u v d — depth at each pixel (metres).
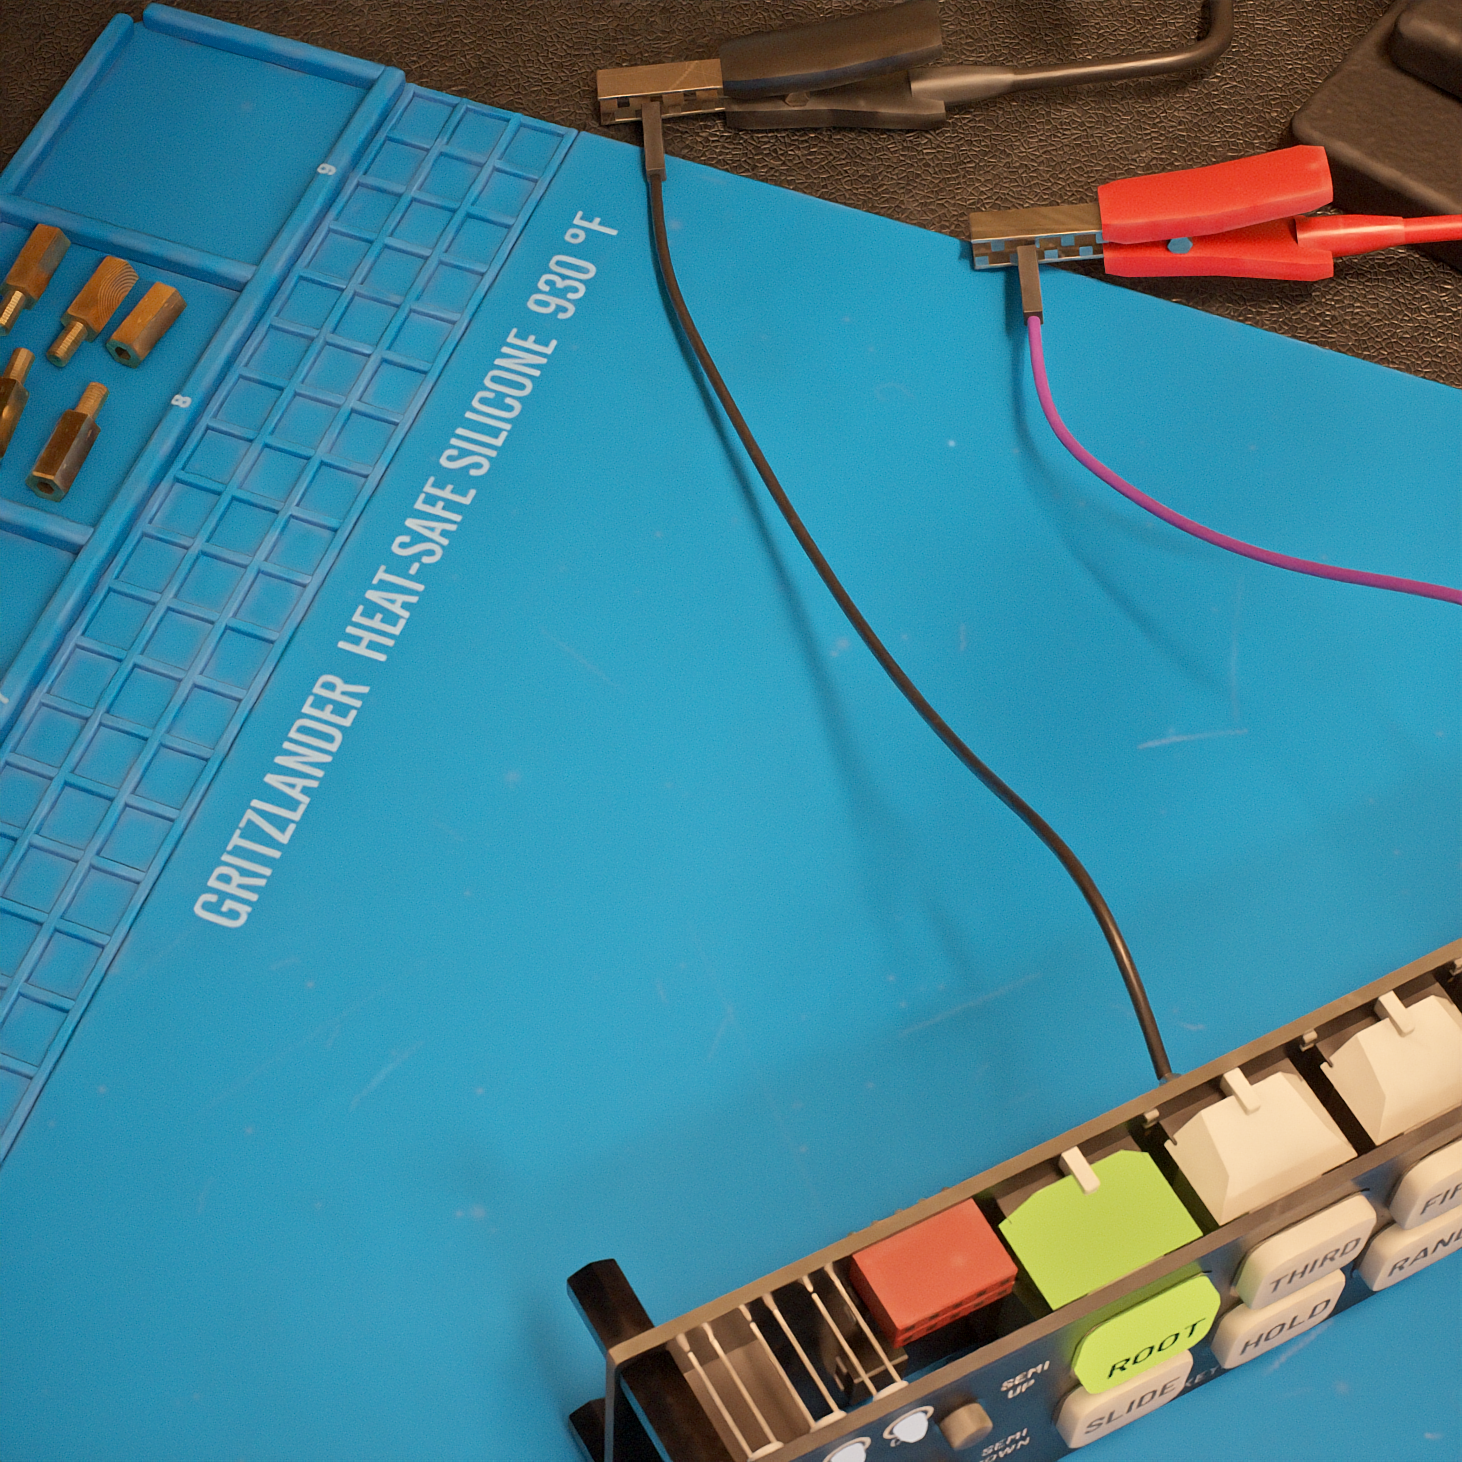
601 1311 0.298
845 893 0.372
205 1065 0.356
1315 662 0.393
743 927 0.369
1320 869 0.376
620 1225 0.347
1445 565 0.402
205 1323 0.339
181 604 0.392
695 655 0.390
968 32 0.458
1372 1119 0.316
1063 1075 0.360
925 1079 0.359
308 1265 0.343
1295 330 0.428
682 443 0.409
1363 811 0.381
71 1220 0.345
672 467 0.406
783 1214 0.349
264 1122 0.353
